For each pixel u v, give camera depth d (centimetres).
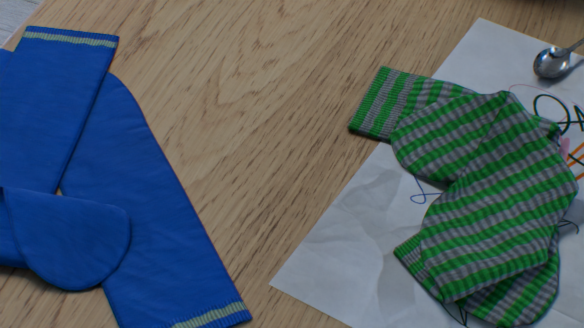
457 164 68.5
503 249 63.2
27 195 65.7
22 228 64.3
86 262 63.8
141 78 75.6
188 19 80.1
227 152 70.7
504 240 63.7
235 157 70.4
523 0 81.8
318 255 64.7
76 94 73.8
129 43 78.2
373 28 79.5
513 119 68.2
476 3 81.6
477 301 61.8
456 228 64.3
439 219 64.7
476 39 78.6
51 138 70.9
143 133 71.5
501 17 80.4
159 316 61.4
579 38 78.8
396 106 73.0
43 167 69.2
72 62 76.1
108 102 73.6
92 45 77.7
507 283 62.6
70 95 73.7
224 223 66.5
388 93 73.9
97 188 68.1
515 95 74.5
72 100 73.4
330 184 68.7
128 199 67.5
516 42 78.4
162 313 61.5
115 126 72.0
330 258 64.6
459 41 78.5
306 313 61.8
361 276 63.7
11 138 71.0
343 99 74.2
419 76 74.9
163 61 76.8
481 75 75.9
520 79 75.6
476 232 64.3
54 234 64.3
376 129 71.5
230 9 80.9
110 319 61.5
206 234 65.7
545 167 67.1
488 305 61.6
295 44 78.2
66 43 77.8
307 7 81.2
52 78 74.9
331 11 80.8
